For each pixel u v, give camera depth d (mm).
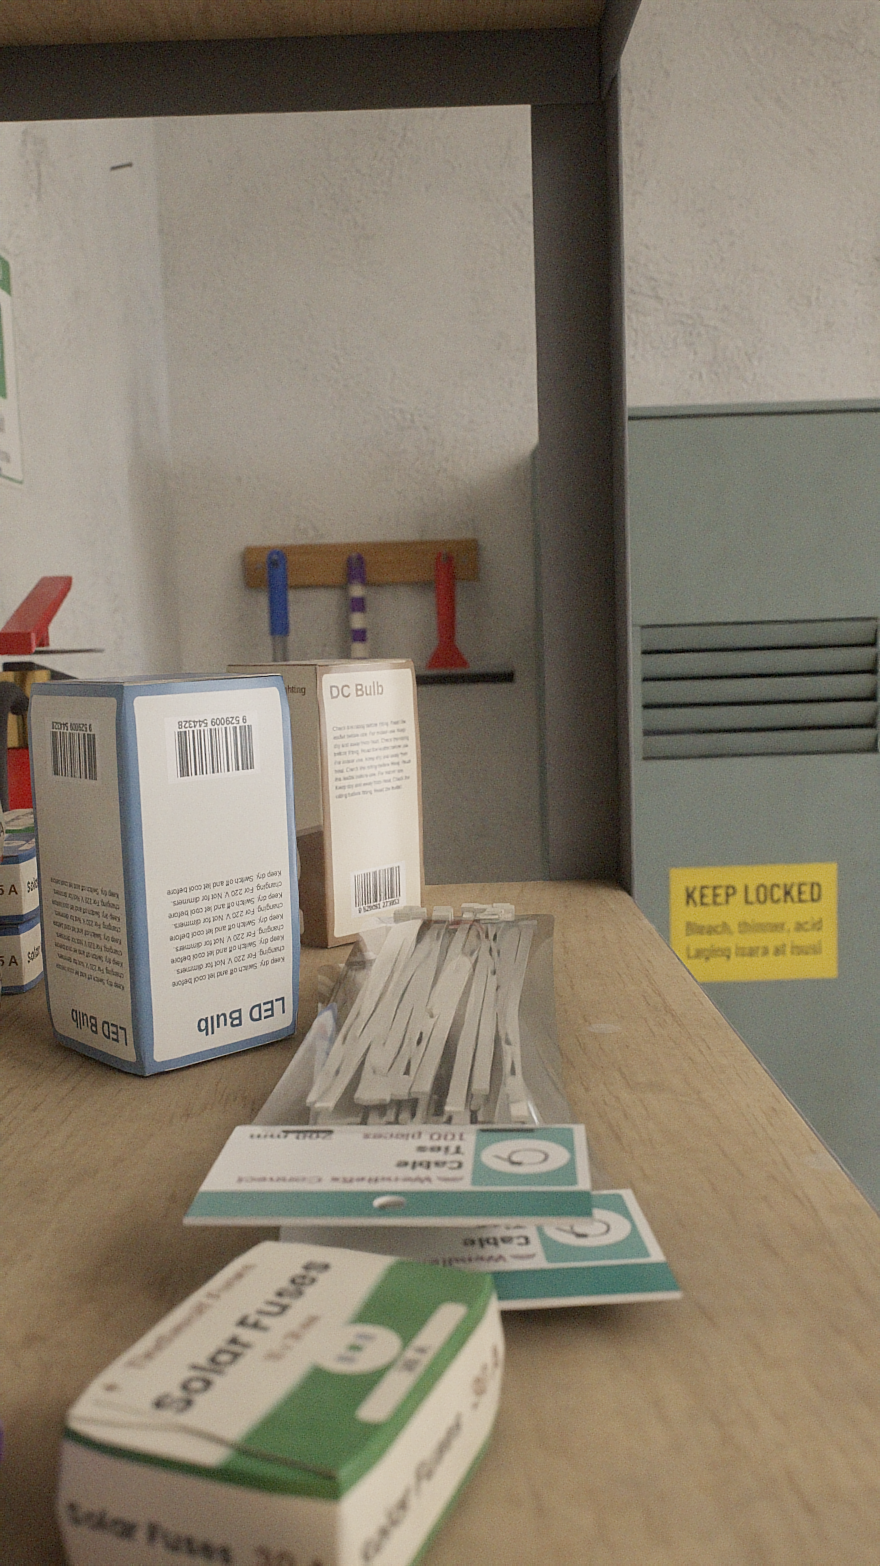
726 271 1986
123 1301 275
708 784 1661
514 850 2074
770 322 1994
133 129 1811
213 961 419
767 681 1650
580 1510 206
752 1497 207
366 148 1966
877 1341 250
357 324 1991
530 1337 256
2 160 1209
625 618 656
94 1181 335
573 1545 198
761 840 1669
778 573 1635
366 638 1994
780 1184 320
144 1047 406
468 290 1987
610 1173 329
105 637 1547
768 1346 250
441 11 633
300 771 565
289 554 2006
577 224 668
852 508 1627
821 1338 252
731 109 1963
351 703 567
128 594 1679
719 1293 270
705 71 1957
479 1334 214
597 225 668
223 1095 394
